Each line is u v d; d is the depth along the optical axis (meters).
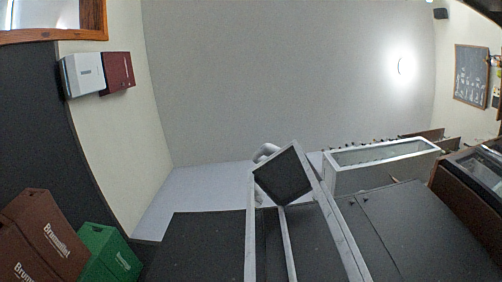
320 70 2.057
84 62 0.910
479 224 0.476
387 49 1.920
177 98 2.172
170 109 2.220
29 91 0.562
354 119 2.271
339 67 2.037
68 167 0.859
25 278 0.215
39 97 0.642
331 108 2.222
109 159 1.293
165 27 1.856
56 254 0.426
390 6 1.697
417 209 0.827
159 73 2.055
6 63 0.363
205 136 2.352
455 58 1.492
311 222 0.962
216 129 2.319
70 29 0.805
